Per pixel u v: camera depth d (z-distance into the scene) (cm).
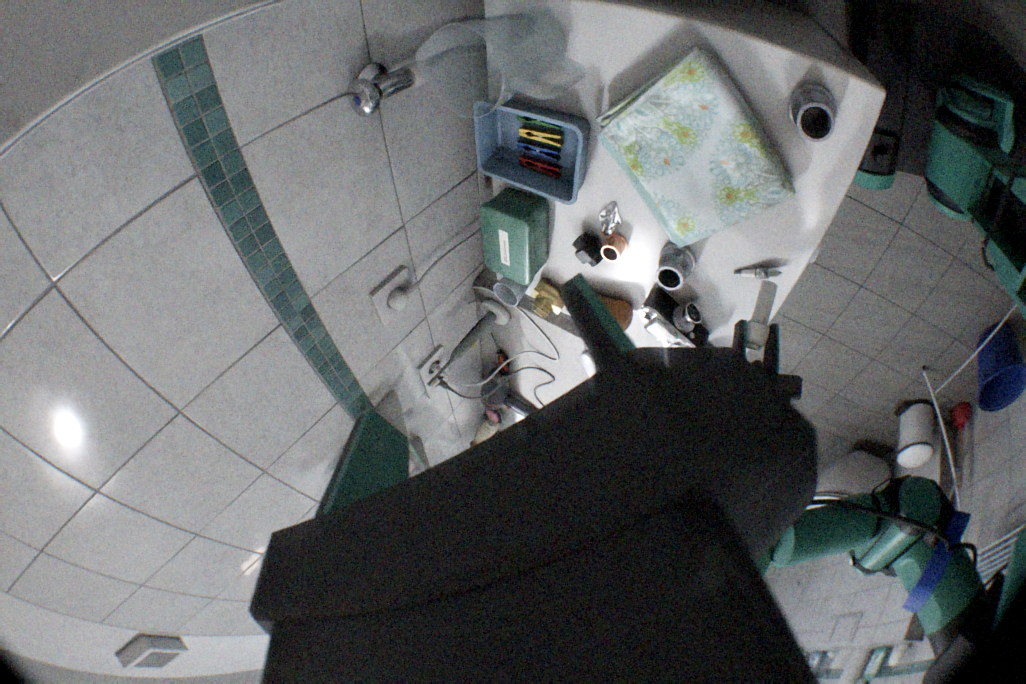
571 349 84.6
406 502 5.5
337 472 9.8
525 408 113.6
